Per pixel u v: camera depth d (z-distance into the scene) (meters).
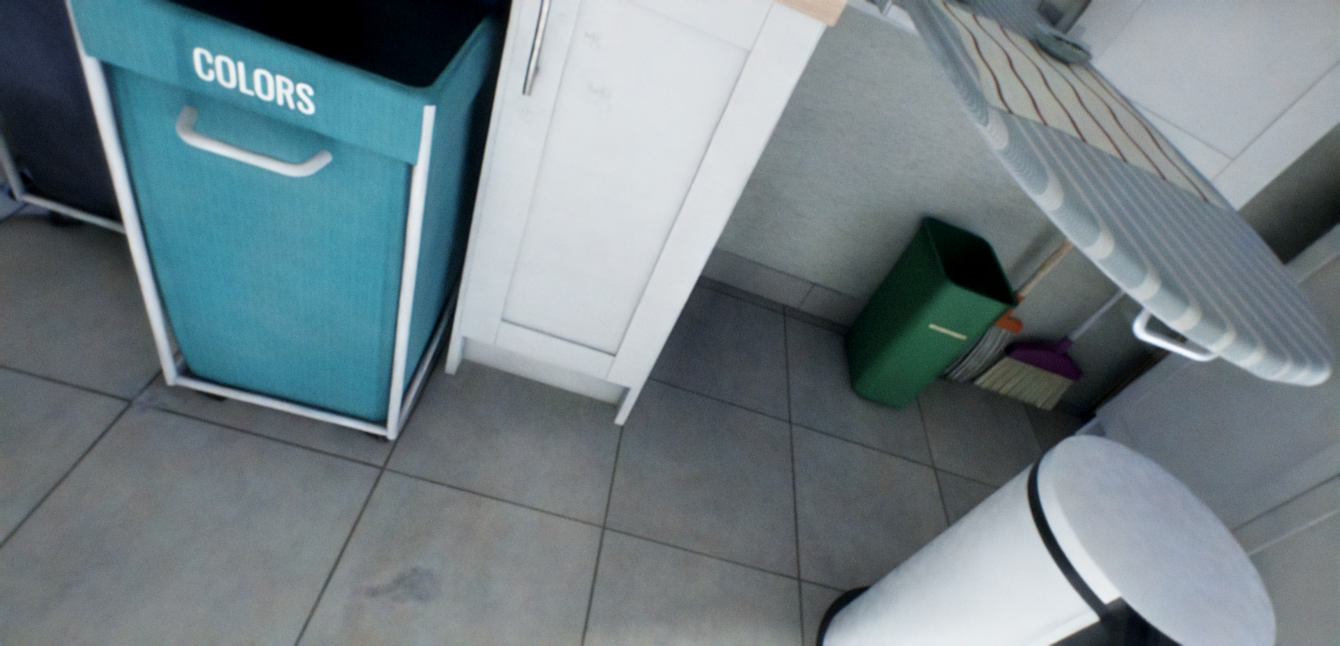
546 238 1.095
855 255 1.793
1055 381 1.959
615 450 1.354
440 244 1.035
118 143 0.755
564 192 1.032
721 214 1.027
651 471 1.351
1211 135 1.178
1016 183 1.611
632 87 0.909
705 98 0.911
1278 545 1.385
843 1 0.768
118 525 0.953
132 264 1.250
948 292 1.484
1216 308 0.503
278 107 0.705
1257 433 1.493
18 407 1.012
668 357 1.597
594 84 0.911
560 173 1.010
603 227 1.071
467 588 1.066
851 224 1.728
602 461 1.324
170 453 1.045
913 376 1.681
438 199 0.917
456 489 1.174
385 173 0.770
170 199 0.807
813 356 1.802
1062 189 0.574
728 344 1.710
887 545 1.439
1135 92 1.209
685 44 0.864
